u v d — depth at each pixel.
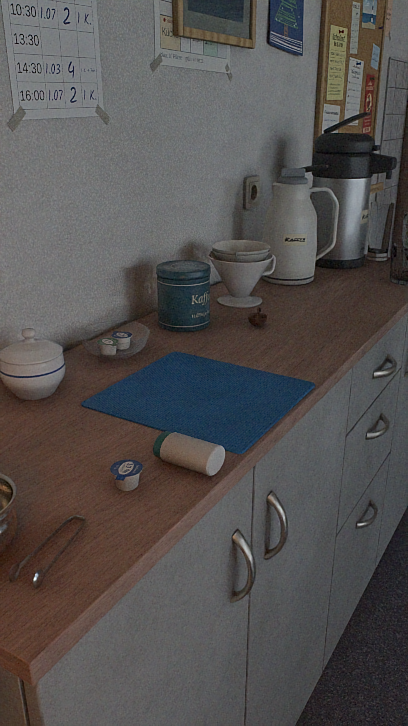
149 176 1.258
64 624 0.524
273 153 1.717
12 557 0.602
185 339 1.173
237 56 1.456
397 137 2.701
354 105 2.152
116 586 0.572
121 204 1.200
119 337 1.097
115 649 0.607
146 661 0.668
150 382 0.982
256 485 0.842
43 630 0.518
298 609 1.144
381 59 2.291
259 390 0.955
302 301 1.407
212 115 1.414
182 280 1.169
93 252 1.157
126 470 0.705
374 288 1.511
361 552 1.534
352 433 1.229
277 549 0.908
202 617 0.773
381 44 2.272
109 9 1.068
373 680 1.499
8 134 0.939
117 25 1.093
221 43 1.378
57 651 0.513
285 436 0.902
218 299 1.403
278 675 1.117
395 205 2.888
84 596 0.554
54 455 0.780
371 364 1.251
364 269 1.690
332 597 1.361
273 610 1.016
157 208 1.303
